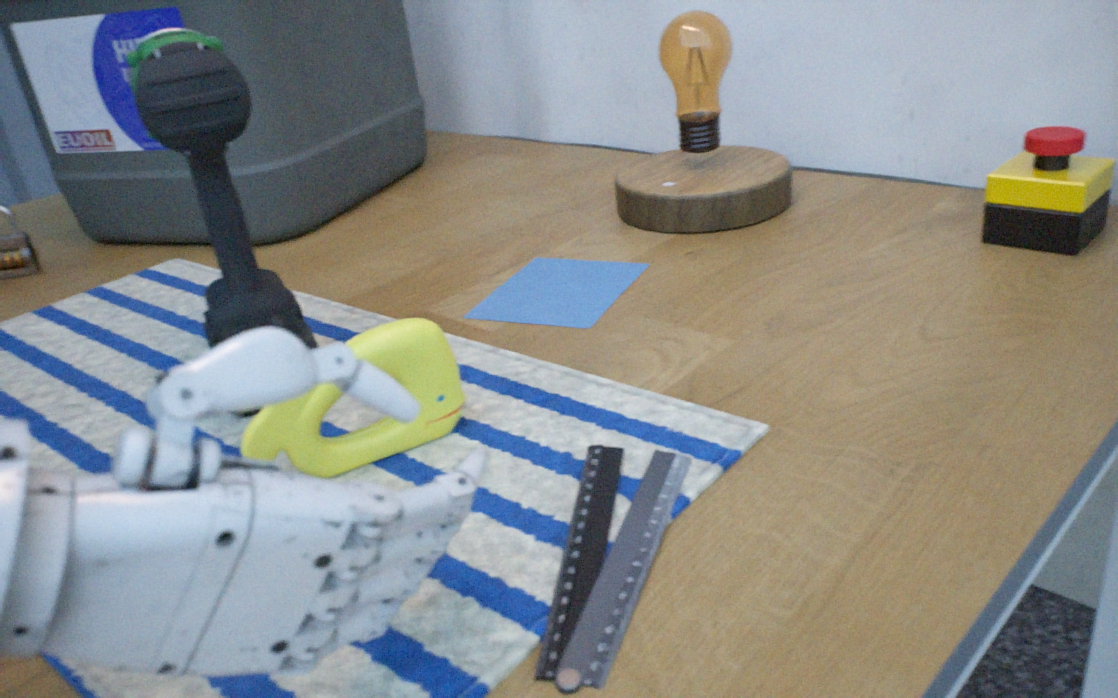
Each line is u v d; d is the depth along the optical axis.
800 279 0.684
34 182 1.785
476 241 0.853
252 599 0.294
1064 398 0.497
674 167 0.863
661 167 0.868
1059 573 1.324
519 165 1.085
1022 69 0.757
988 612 0.375
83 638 0.273
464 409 0.559
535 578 0.411
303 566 0.297
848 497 0.442
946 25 0.787
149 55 0.469
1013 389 0.512
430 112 1.328
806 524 0.428
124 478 0.266
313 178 0.915
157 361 0.681
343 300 0.758
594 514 0.443
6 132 1.732
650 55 1.008
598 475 0.469
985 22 0.762
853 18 0.846
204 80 0.462
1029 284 0.630
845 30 0.855
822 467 0.467
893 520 0.423
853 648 0.357
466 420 0.546
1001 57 0.764
